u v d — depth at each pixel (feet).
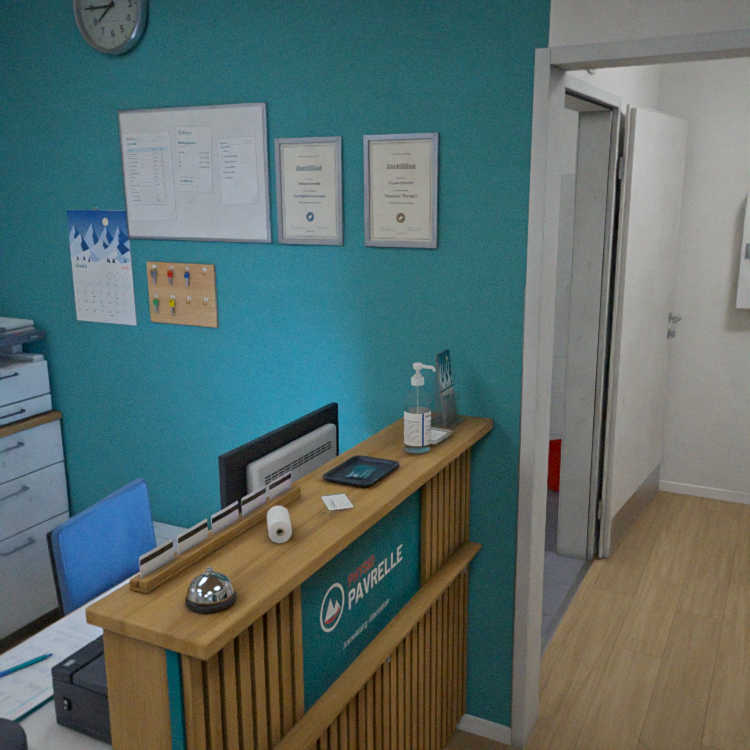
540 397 7.901
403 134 7.807
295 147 8.405
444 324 8.065
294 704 5.464
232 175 8.792
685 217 14.588
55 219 10.198
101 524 7.634
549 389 8.181
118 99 9.344
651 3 6.638
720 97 13.949
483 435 7.742
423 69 7.620
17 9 9.748
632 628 10.958
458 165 7.658
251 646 4.934
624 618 11.207
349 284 8.465
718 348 14.795
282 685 5.280
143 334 9.932
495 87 7.349
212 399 9.648
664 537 13.723
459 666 8.458
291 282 8.790
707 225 14.452
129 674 4.576
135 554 8.182
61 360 10.686
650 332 13.583
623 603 11.600
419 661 7.417
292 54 8.211
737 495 15.164
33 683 5.748
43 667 5.934
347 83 8.002
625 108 11.868
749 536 13.750
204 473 9.954
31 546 10.630
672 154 13.385
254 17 8.320
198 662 4.440
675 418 15.401
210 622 4.318
